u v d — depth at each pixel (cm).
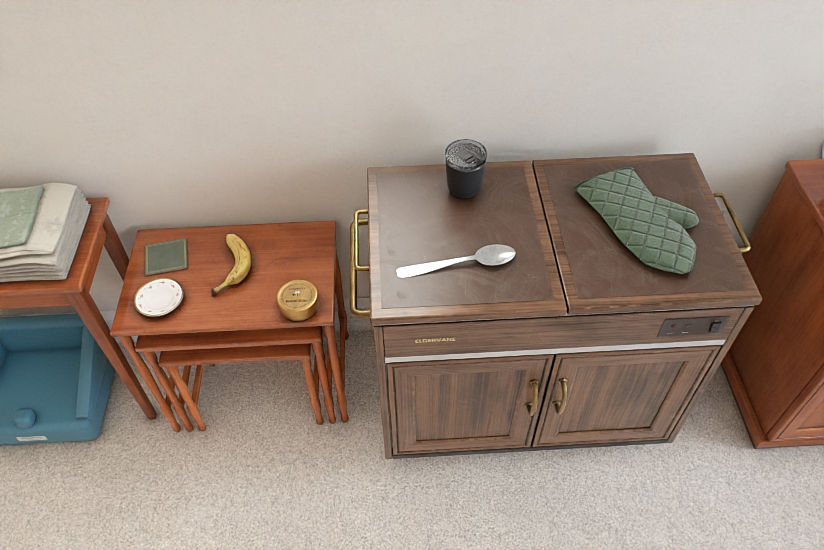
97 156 161.7
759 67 153.4
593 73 152.1
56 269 149.2
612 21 142.7
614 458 189.9
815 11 143.6
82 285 151.5
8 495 184.7
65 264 151.1
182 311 160.6
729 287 135.7
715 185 180.4
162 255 171.0
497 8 139.1
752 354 191.1
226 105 153.0
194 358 167.8
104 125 155.2
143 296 161.9
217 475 187.7
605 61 149.9
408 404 158.1
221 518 180.3
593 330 139.4
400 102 155.0
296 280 160.8
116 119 154.1
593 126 163.3
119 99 150.2
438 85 152.2
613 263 139.9
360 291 205.5
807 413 173.9
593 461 189.4
